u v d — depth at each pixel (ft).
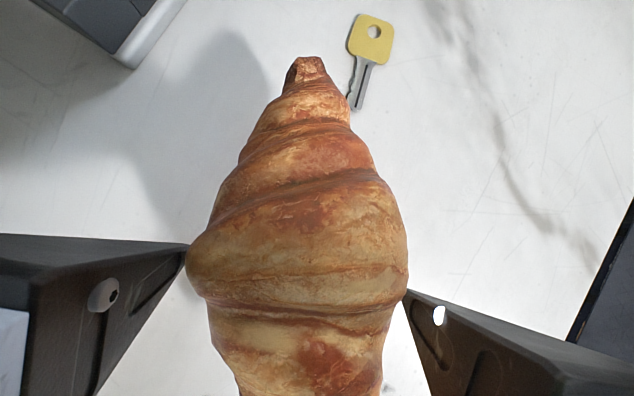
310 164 0.261
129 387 0.459
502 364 0.173
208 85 0.476
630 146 0.581
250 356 0.238
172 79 0.469
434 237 0.526
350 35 0.507
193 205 0.472
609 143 0.575
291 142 0.271
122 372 0.458
